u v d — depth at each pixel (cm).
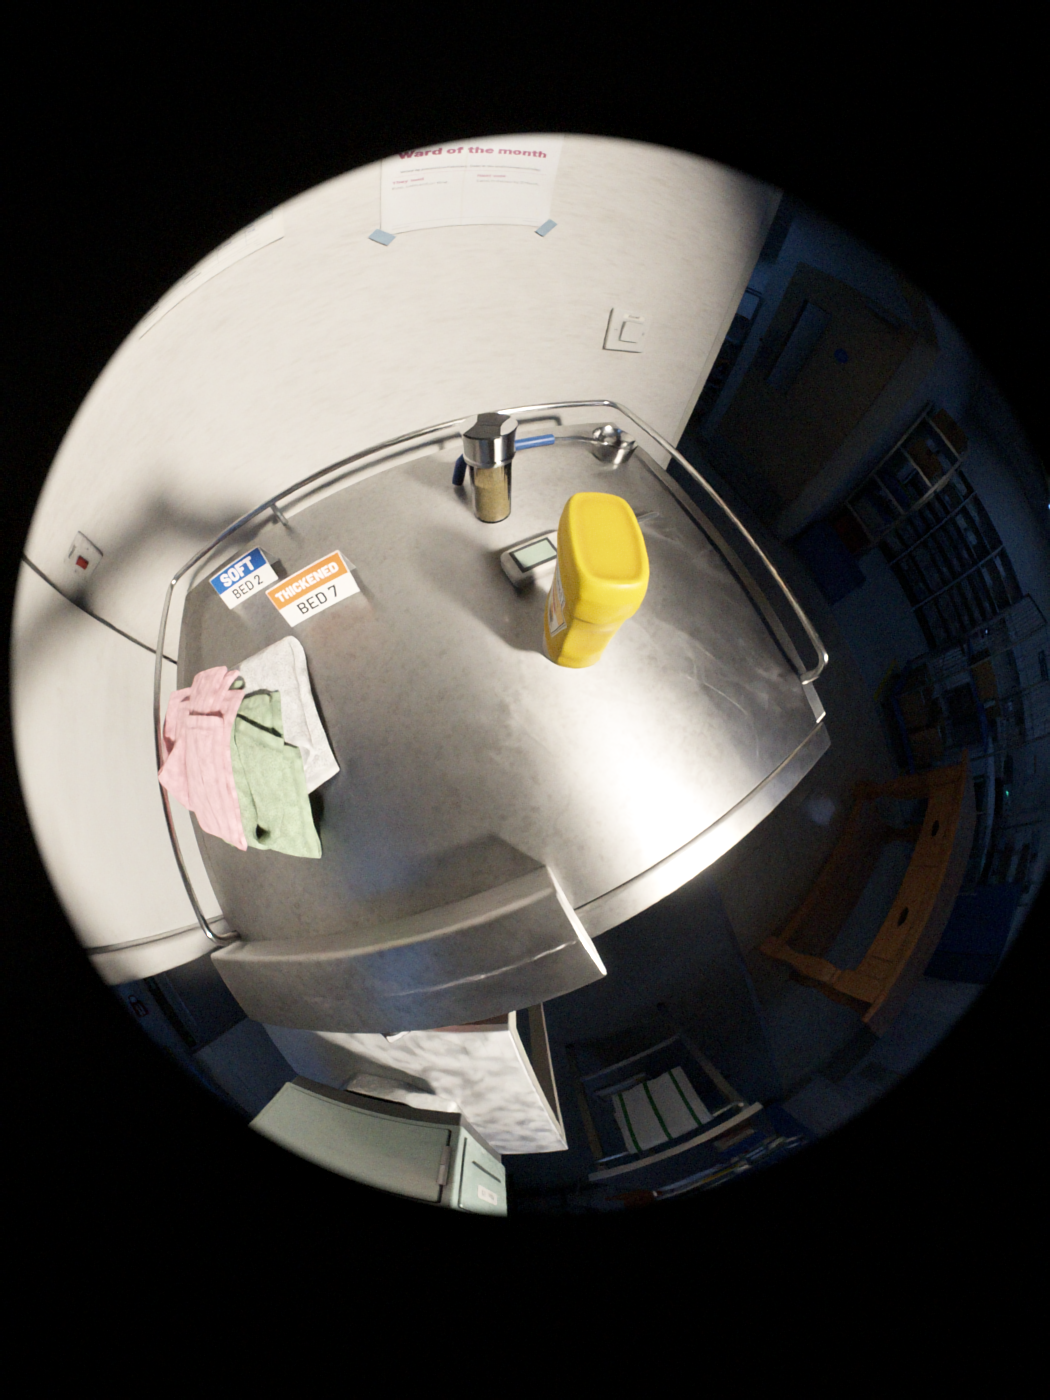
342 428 30.5
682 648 29.2
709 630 30.2
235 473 24.1
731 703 28.0
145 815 17.9
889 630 184.0
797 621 164.0
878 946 41.3
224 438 18.2
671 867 23.4
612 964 99.6
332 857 20.3
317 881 19.3
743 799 26.1
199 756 14.3
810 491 140.1
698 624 30.2
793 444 128.4
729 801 25.0
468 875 21.5
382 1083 11.0
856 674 159.5
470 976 14.5
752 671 29.3
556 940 16.0
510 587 29.3
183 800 16.1
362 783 22.7
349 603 27.4
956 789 50.8
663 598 30.7
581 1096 43.8
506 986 14.4
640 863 22.9
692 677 28.3
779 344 82.6
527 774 24.5
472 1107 11.9
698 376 42.6
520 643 27.7
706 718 27.2
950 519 114.8
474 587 29.0
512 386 37.3
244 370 12.1
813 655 157.8
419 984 13.7
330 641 26.1
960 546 105.8
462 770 24.0
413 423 36.5
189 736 14.7
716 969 98.1
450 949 15.0
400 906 19.9
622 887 22.8
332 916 18.4
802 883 113.8
